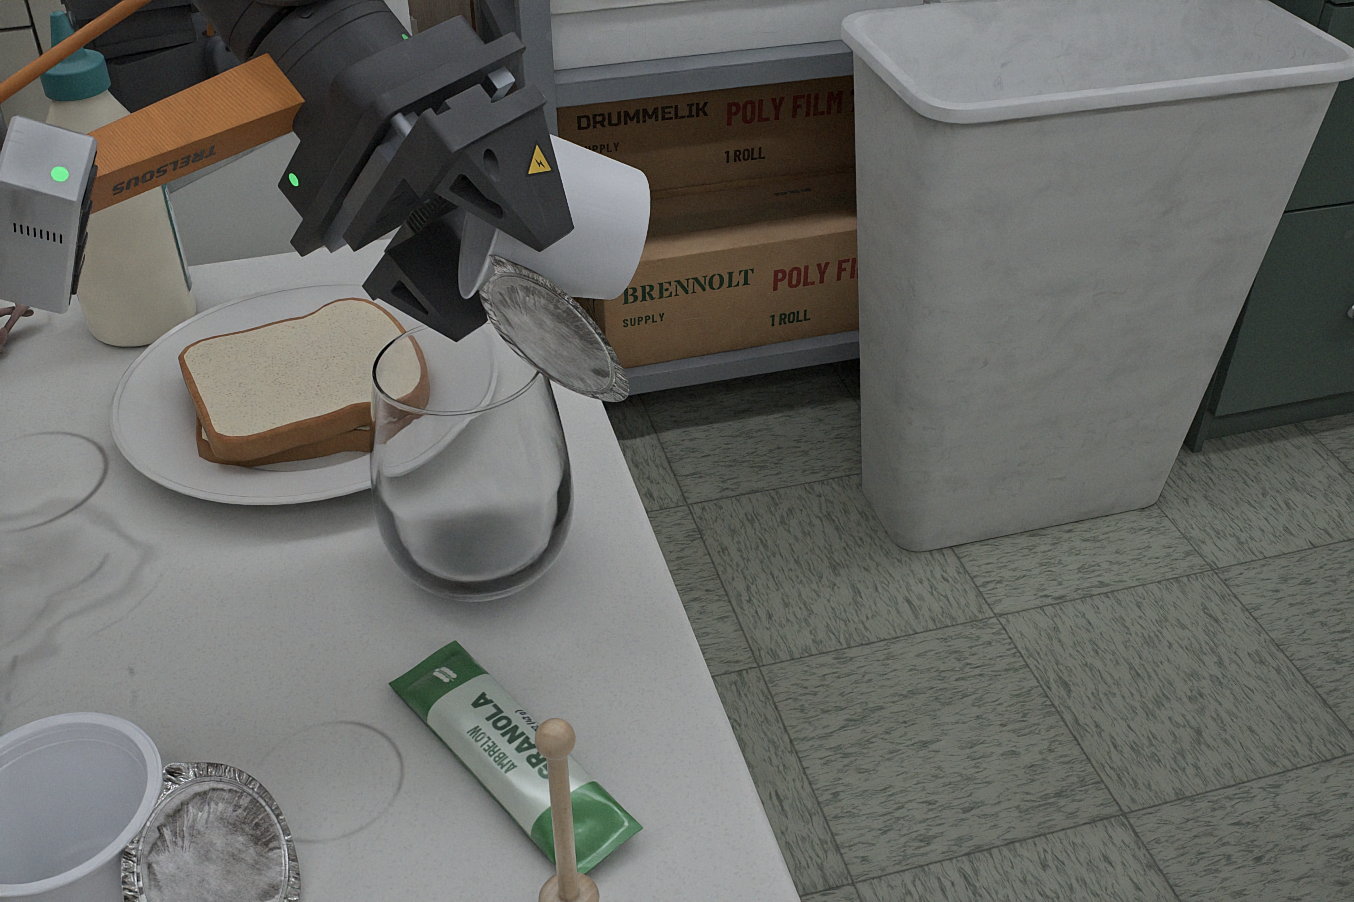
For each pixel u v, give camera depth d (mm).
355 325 713
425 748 526
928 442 1579
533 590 597
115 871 428
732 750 525
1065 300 1482
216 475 640
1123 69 1589
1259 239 1501
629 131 1827
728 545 1725
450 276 537
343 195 486
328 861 485
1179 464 1854
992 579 1673
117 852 417
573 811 485
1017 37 1530
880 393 1635
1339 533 1738
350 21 473
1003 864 1342
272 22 474
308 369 681
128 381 694
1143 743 1464
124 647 570
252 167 1491
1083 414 1618
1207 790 1412
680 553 1713
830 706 1510
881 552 1713
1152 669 1551
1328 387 1840
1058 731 1478
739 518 1767
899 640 1590
